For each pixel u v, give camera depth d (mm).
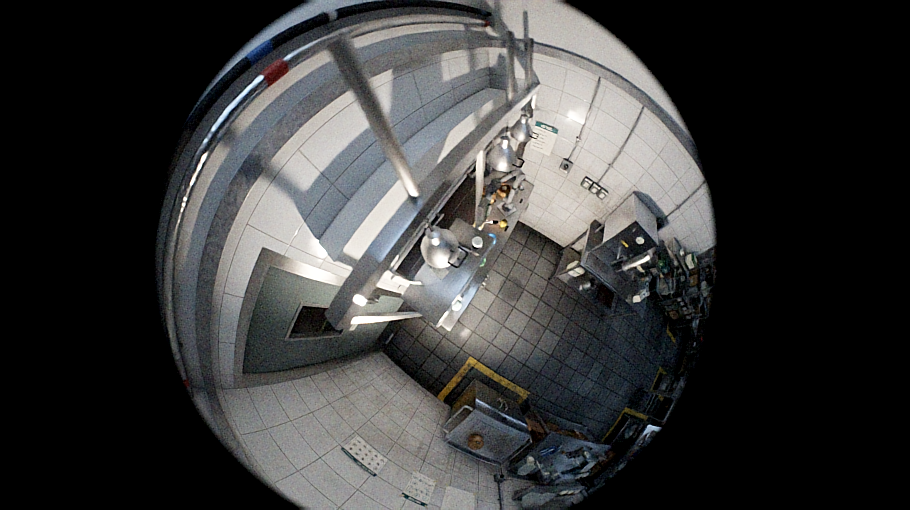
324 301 828
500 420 945
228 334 258
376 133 200
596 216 1172
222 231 189
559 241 1960
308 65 154
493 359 1827
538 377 1578
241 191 210
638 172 478
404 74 409
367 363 1598
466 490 360
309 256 575
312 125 318
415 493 287
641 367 850
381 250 358
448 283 1013
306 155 366
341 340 1169
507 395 1595
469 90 735
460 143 429
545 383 1514
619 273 1029
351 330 1240
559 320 1769
